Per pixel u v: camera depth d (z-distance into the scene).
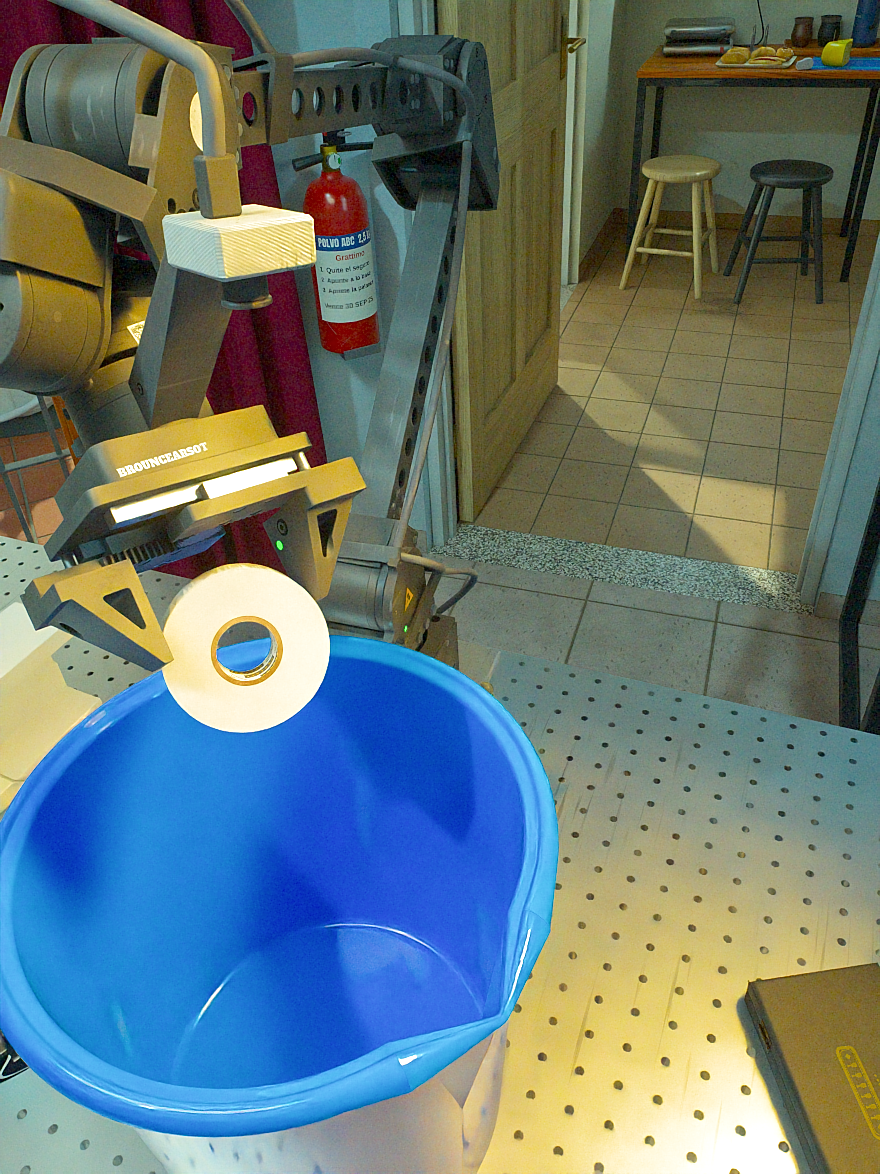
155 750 0.535
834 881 0.699
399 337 0.767
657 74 3.458
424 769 0.564
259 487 0.391
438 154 0.782
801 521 2.407
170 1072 0.599
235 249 0.279
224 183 0.285
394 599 0.713
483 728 0.493
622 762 0.801
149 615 0.373
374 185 1.848
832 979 0.610
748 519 2.427
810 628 2.079
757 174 3.370
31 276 0.329
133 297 0.391
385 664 0.532
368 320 1.856
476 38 1.905
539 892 0.404
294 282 1.765
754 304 3.554
